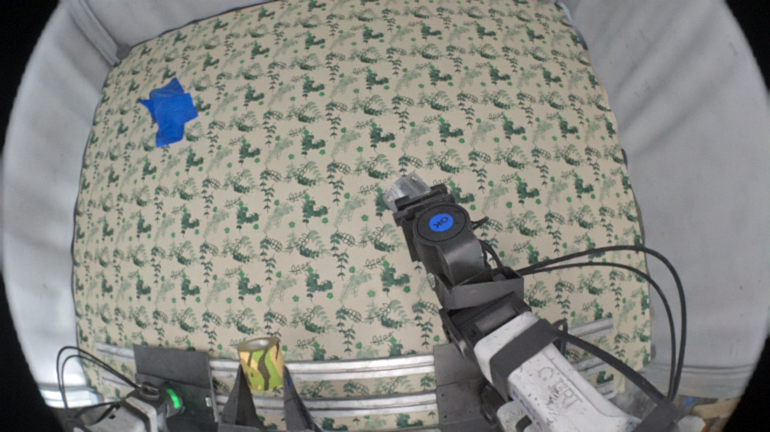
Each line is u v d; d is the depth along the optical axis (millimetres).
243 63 715
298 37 731
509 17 753
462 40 729
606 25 620
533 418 240
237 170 651
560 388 223
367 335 580
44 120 463
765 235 245
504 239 621
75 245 608
